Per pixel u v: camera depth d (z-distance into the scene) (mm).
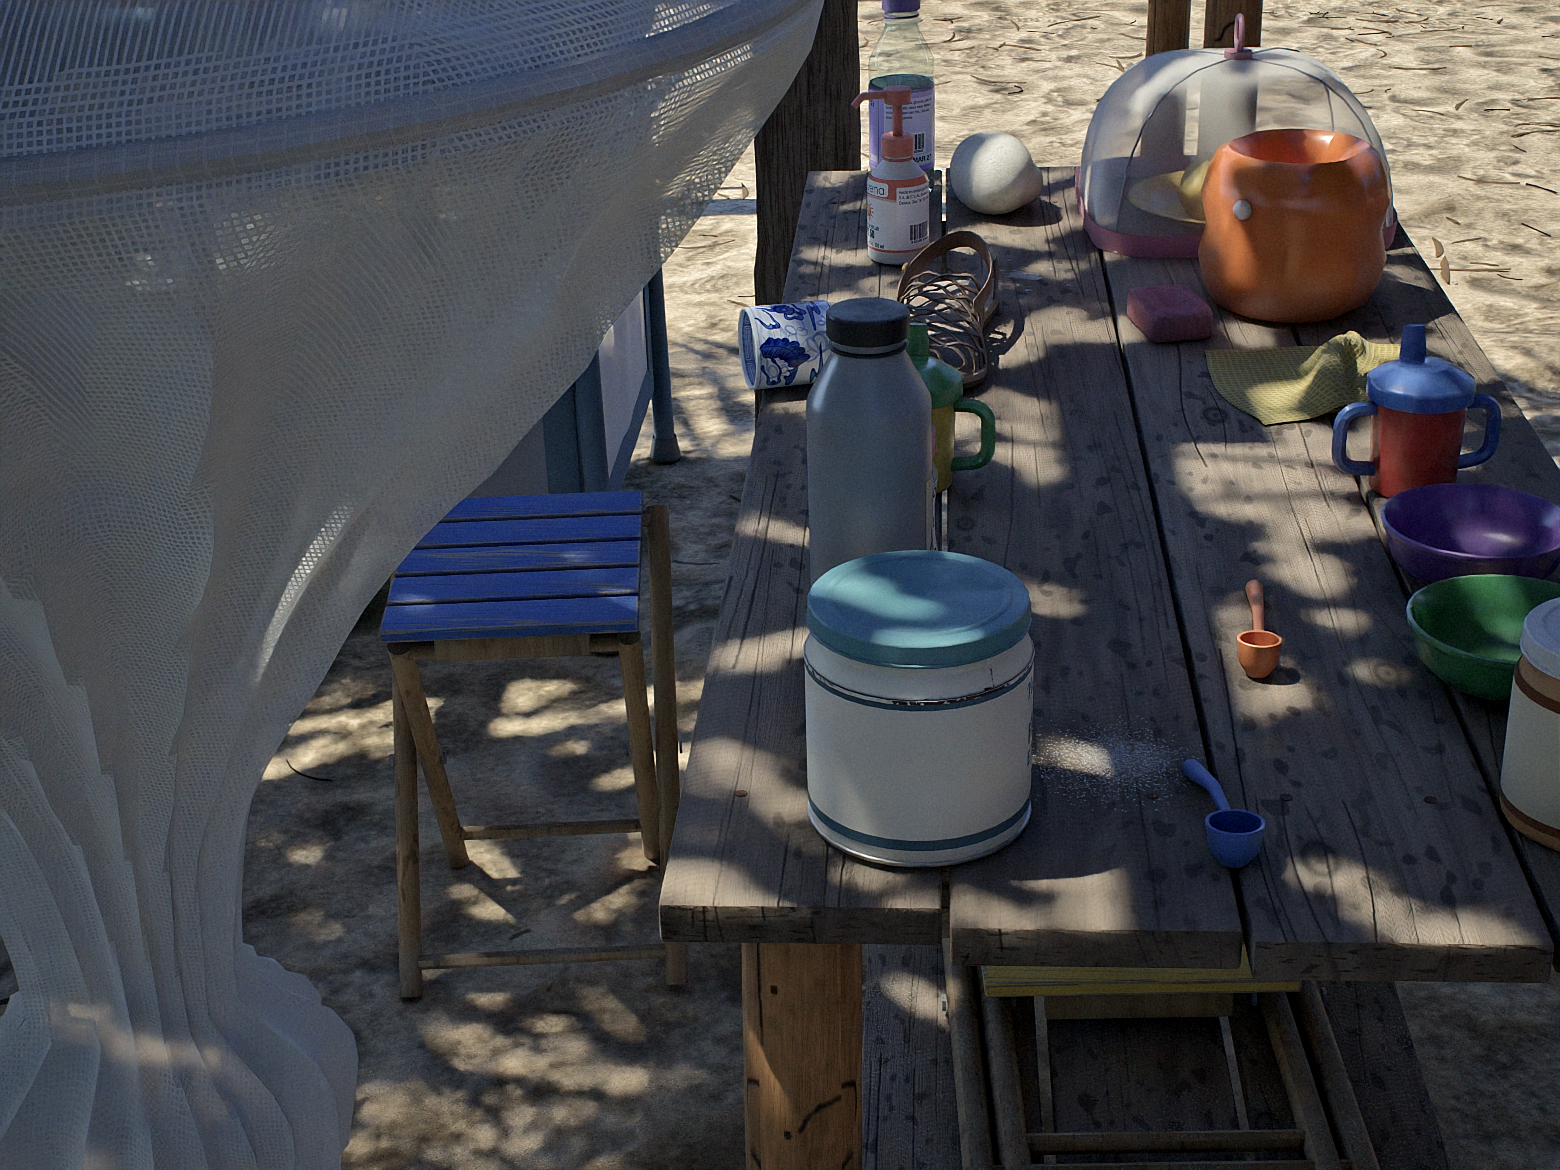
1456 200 5012
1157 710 1379
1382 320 2022
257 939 2498
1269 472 1712
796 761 1335
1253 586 1501
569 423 2994
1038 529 1629
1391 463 1642
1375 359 1925
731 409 3968
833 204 2419
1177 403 1850
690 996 2387
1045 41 6632
